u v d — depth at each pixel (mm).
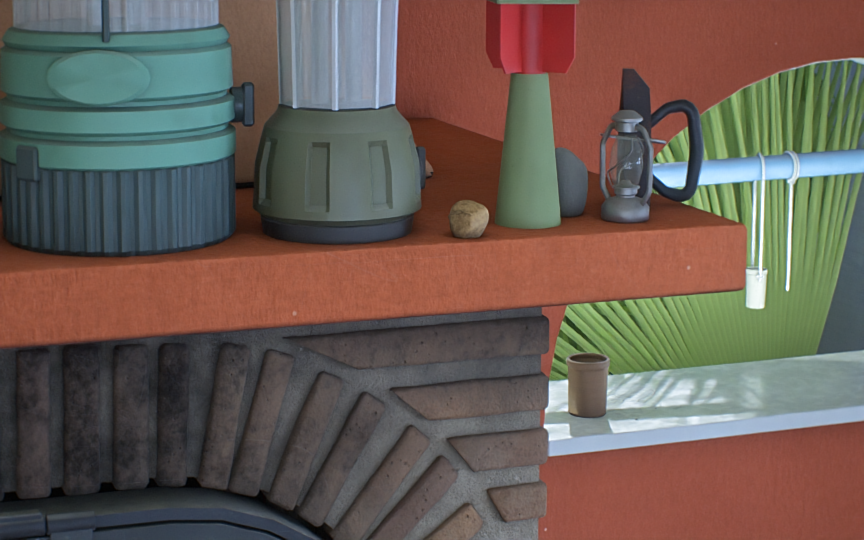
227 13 1750
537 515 1662
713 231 1571
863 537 2587
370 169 1471
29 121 1424
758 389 2608
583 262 1533
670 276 1563
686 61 2379
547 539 2415
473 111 2290
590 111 2343
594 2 2323
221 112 1464
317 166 1469
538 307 1638
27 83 1422
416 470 1622
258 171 1505
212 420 1545
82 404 1505
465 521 1638
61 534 1493
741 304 3103
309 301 1457
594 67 2336
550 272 1524
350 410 1592
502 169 1562
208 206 1461
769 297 3125
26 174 1428
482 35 2279
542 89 1545
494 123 2301
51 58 1407
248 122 1522
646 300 3052
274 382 1558
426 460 1623
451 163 1905
